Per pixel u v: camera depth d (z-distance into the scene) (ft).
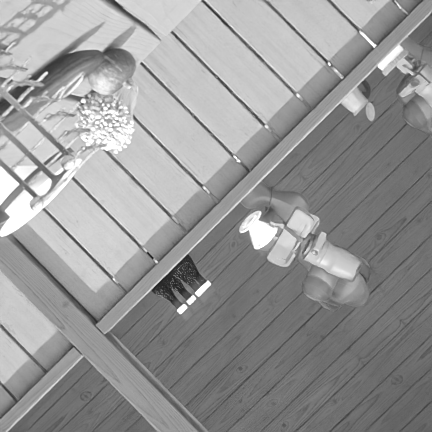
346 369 19.357
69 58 4.933
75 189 11.773
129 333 19.675
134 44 5.947
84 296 11.818
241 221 19.403
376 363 19.306
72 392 19.817
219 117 11.600
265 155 11.577
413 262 19.168
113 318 11.684
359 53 11.439
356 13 11.423
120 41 5.643
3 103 4.783
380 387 19.319
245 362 19.512
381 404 19.331
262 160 11.466
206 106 11.607
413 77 12.413
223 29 11.554
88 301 11.816
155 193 11.698
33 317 11.879
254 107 11.562
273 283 19.404
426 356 19.222
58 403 19.850
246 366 19.514
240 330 19.495
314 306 19.357
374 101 19.100
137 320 19.654
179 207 11.682
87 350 11.725
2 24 4.017
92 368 19.764
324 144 19.211
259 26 11.519
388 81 19.063
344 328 19.328
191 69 11.603
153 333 19.636
